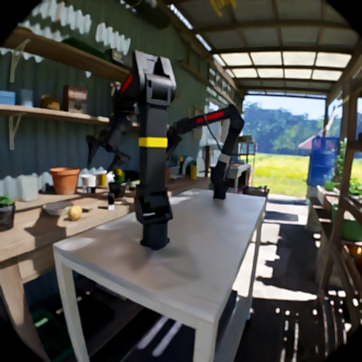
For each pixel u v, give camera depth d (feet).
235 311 3.258
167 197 1.558
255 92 15.586
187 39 6.670
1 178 2.784
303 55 8.098
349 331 2.574
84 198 3.079
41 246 1.745
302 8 5.022
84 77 3.807
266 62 9.614
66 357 2.317
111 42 4.289
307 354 2.926
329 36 6.172
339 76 9.245
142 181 1.514
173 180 5.119
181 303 0.973
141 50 5.198
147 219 1.534
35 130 3.173
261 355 3.040
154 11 4.571
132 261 1.329
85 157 4.092
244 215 2.371
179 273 1.221
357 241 4.381
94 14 3.731
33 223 1.982
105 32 4.101
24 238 1.637
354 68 6.475
